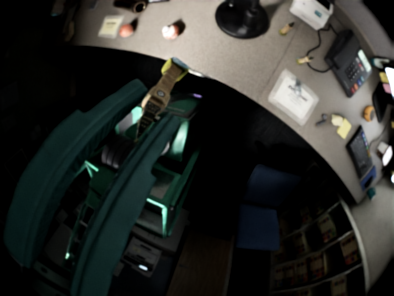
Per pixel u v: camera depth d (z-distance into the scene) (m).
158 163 0.645
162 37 0.332
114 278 0.904
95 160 0.441
